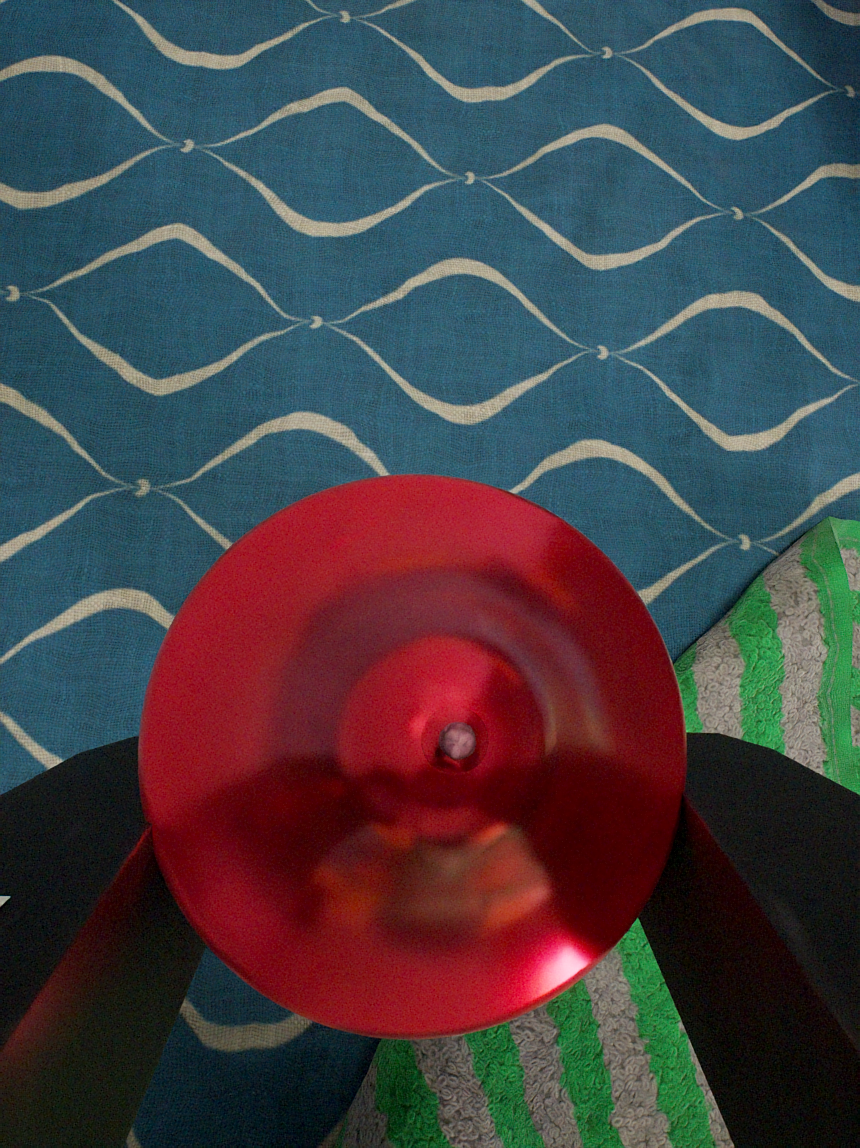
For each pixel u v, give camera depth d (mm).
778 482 230
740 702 196
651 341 235
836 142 256
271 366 221
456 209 237
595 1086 184
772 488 229
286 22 244
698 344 236
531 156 243
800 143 255
